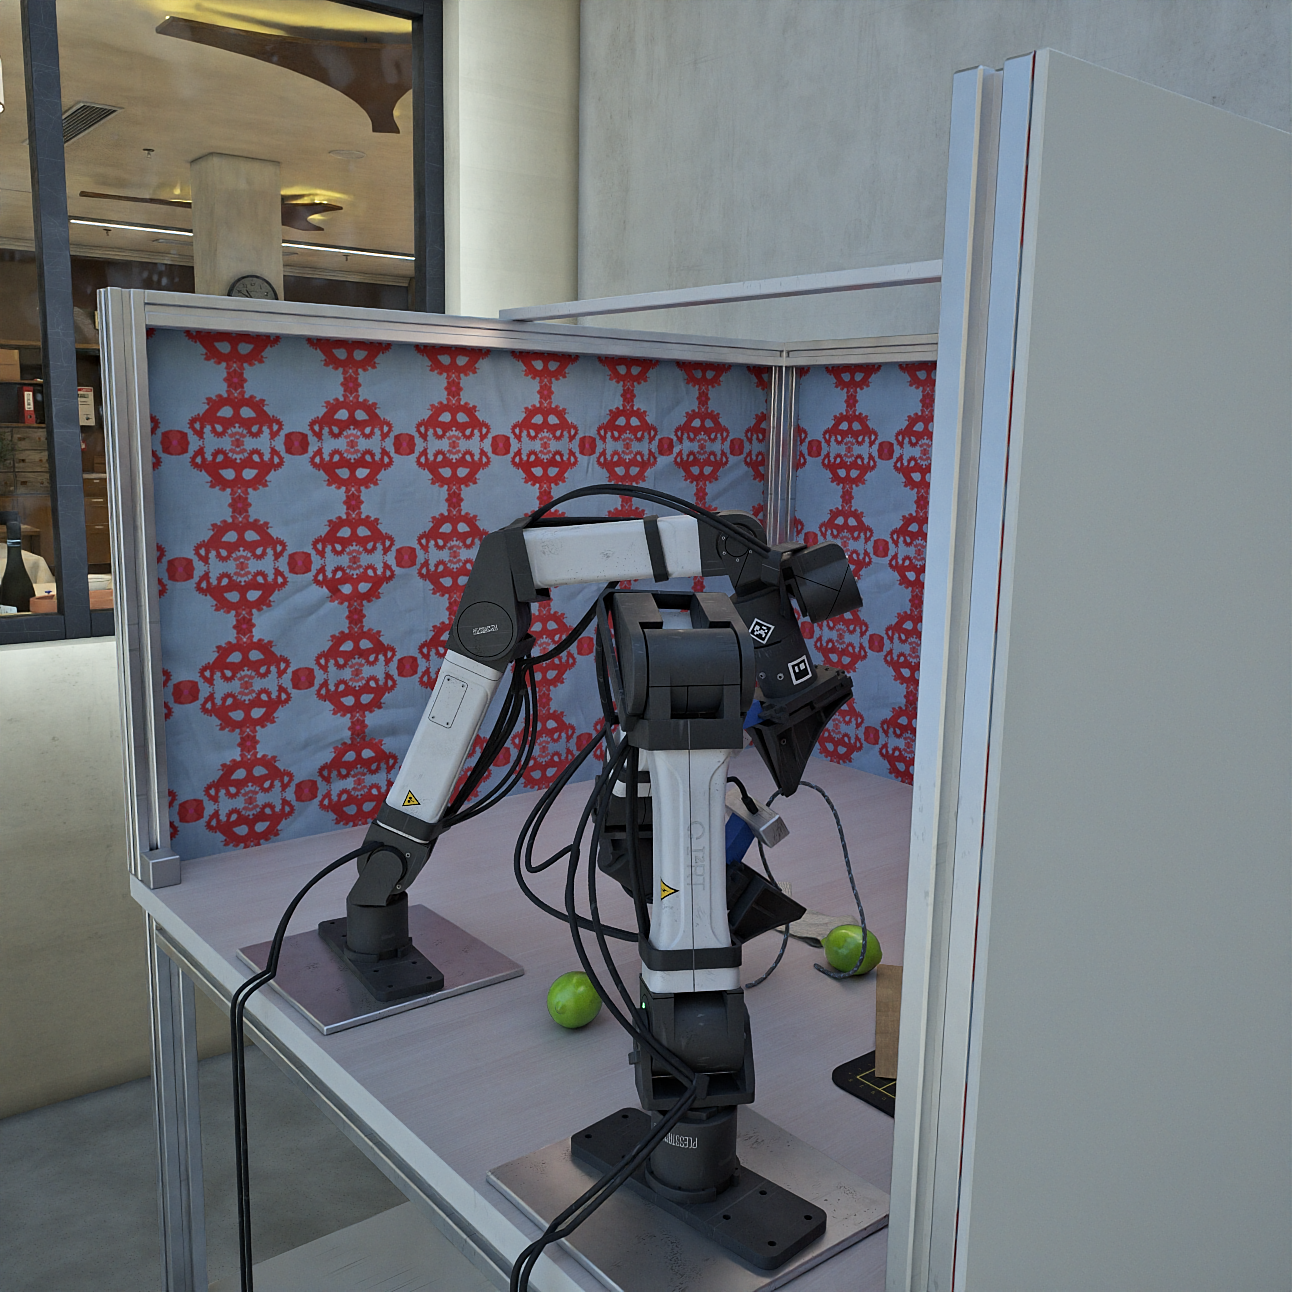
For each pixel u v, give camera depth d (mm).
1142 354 548
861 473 2026
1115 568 559
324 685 1686
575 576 1196
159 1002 1547
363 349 1653
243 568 1593
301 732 1675
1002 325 504
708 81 2642
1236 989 701
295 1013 1191
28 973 2496
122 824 2570
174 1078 1573
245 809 1640
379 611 1722
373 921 1259
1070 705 552
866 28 2299
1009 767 529
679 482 2029
